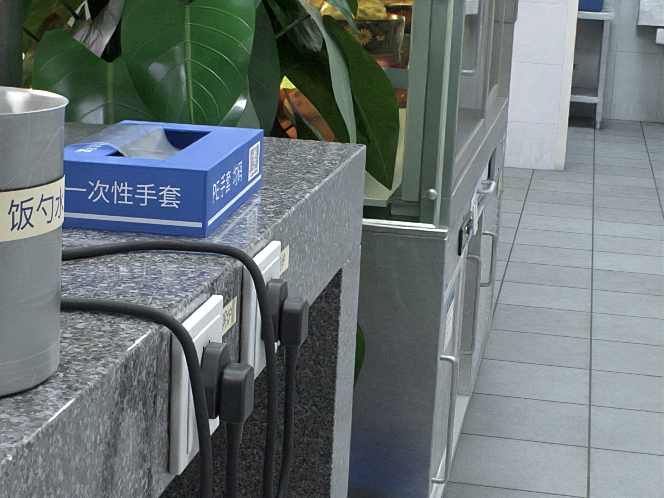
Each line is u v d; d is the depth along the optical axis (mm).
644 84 8977
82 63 1532
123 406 690
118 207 953
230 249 897
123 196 950
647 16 8538
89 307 754
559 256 5035
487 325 3606
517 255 5017
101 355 684
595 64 9010
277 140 1400
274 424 910
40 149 603
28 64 1871
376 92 1798
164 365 756
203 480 752
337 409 1370
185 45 1480
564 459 3063
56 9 1854
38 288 618
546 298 4435
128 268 857
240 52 1463
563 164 6900
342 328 1355
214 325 821
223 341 883
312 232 1153
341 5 1825
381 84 1778
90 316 749
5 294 603
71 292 795
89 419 642
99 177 950
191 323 780
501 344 3908
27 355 619
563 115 6847
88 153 981
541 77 6827
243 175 1067
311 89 1893
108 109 1517
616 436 3222
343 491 1461
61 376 649
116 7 1617
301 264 1118
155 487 760
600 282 4679
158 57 1475
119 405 684
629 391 3552
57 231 630
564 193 6298
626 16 8906
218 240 945
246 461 1387
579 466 3026
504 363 3735
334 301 1332
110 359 678
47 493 596
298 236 1095
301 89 1904
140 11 1491
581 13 8351
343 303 1348
